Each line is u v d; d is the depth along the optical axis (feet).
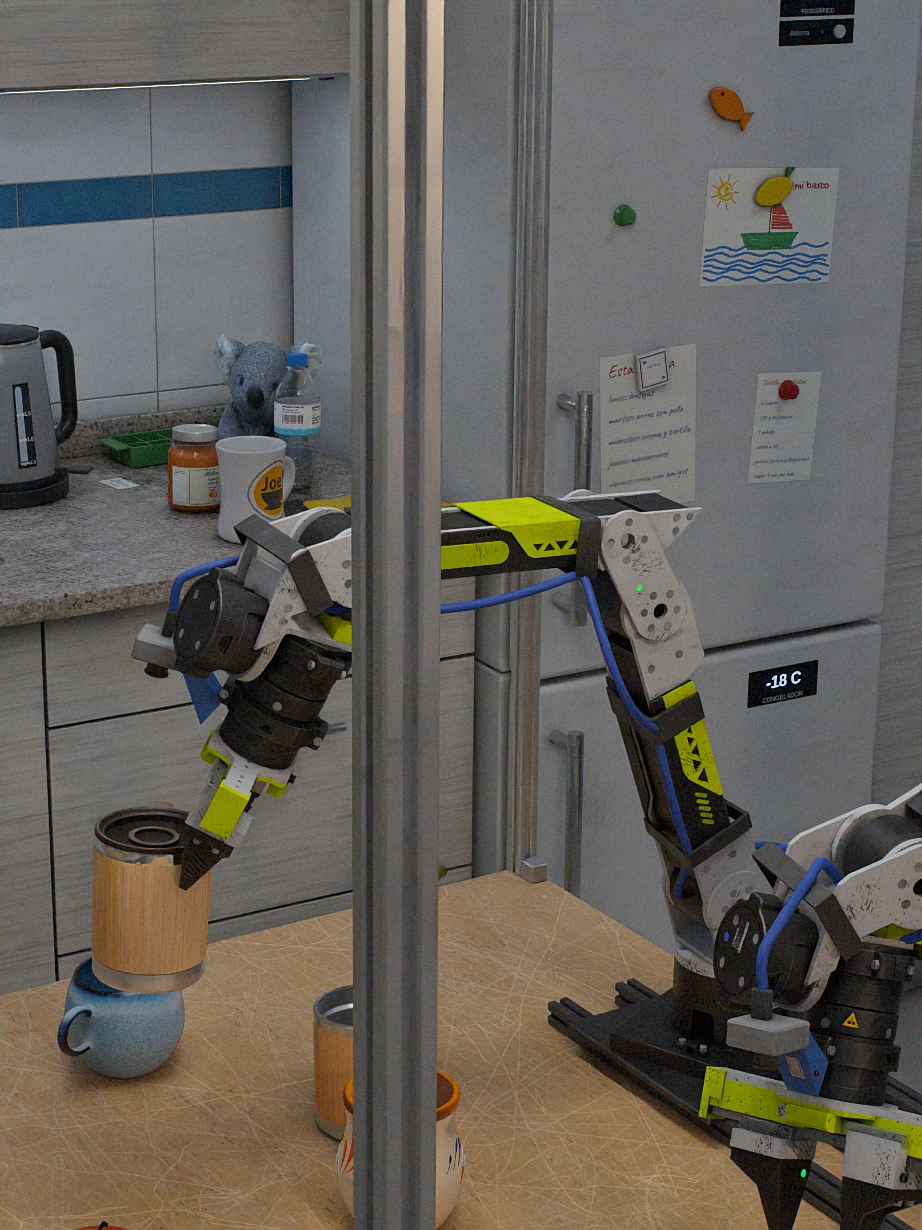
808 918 5.057
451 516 5.841
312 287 11.892
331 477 11.453
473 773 11.228
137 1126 6.336
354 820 2.525
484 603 5.729
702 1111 5.286
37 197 11.369
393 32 2.250
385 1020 2.541
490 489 10.734
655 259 10.465
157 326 11.840
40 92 11.246
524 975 7.183
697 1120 6.355
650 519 5.932
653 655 6.049
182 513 10.840
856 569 11.489
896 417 11.794
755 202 10.646
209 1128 6.331
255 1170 6.137
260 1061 6.673
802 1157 5.176
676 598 6.015
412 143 2.307
